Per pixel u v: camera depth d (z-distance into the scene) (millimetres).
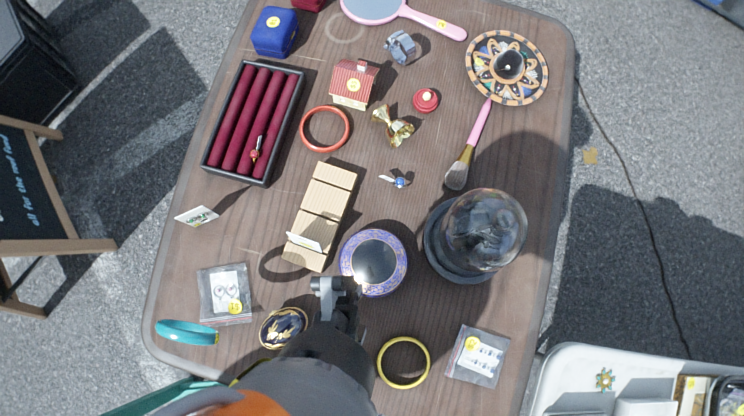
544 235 635
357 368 275
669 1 1607
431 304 613
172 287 603
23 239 933
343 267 584
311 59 669
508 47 678
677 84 1524
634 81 1511
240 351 592
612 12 1566
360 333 419
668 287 1377
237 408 173
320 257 594
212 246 615
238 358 590
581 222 1404
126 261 1328
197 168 633
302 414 180
